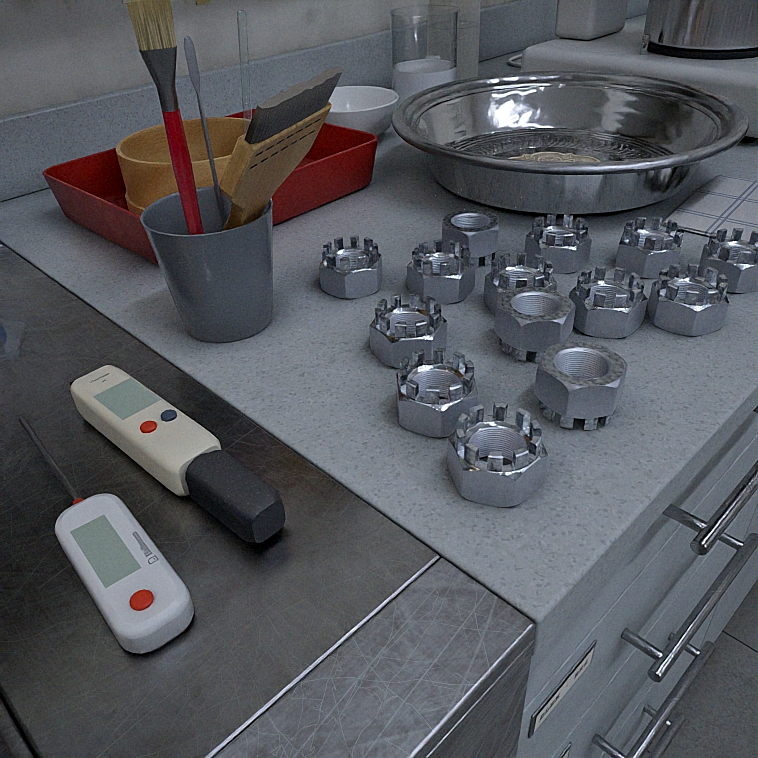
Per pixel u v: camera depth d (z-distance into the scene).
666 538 0.563
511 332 0.453
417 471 0.381
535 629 0.307
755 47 0.809
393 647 0.294
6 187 0.748
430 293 0.524
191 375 0.468
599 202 0.625
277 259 0.605
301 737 0.265
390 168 0.783
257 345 0.493
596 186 0.609
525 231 0.629
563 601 0.315
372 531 0.347
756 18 0.788
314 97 0.403
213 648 0.297
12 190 0.753
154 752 0.263
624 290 0.490
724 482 0.646
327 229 0.653
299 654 0.293
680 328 0.476
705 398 0.421
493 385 0.442
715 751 1.120
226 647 0.298
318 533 0.347
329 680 0.283
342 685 0.281
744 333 0.477
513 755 0.364
